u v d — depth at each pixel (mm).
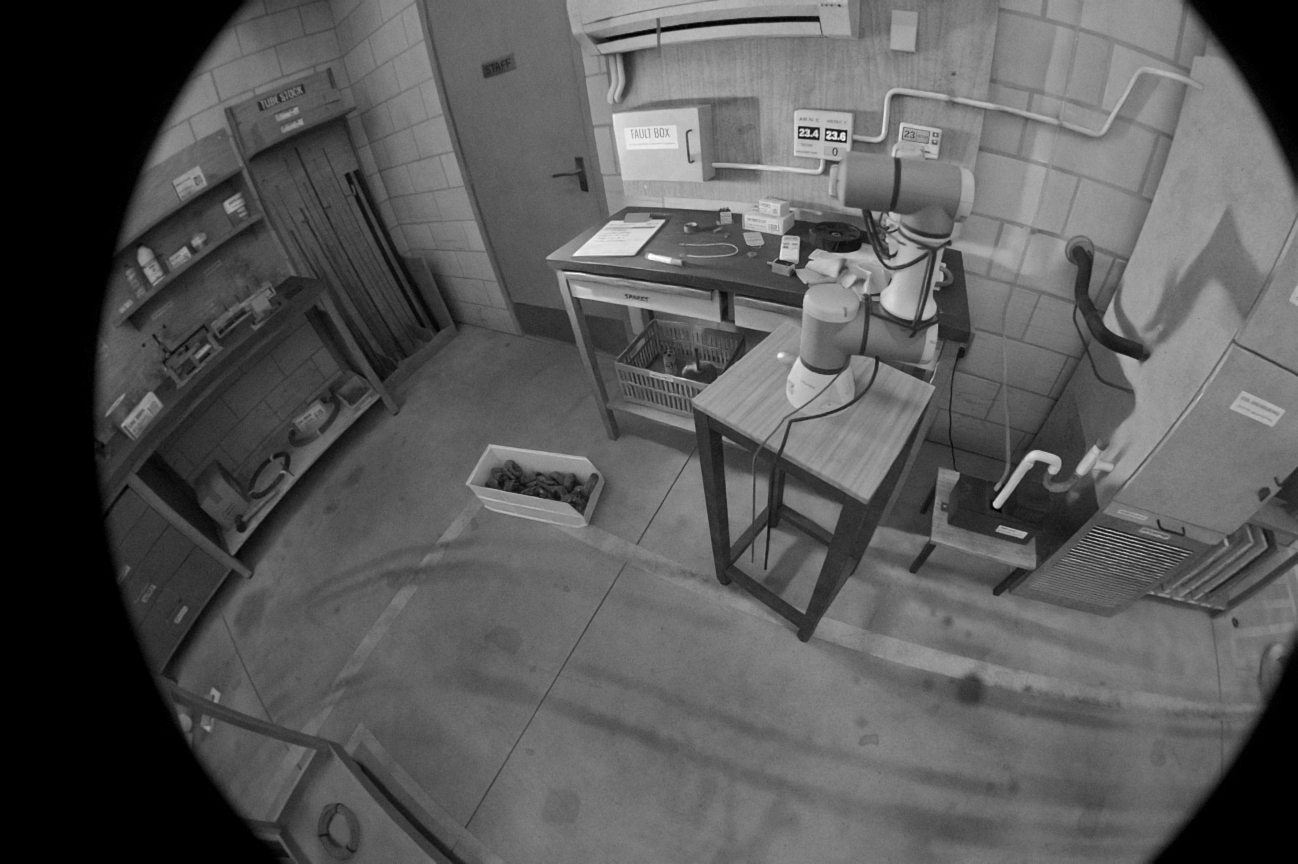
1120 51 569
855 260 1081
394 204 2180
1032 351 1269
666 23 876
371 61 1436
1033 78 746
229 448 1526
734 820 852
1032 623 1137
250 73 1020
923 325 586
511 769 938
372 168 1967
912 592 1292
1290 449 433
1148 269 751
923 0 707
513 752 977
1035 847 640
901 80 880
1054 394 1322
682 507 1609
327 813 620
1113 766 727
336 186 1774
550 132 1482
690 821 853
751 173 1255
